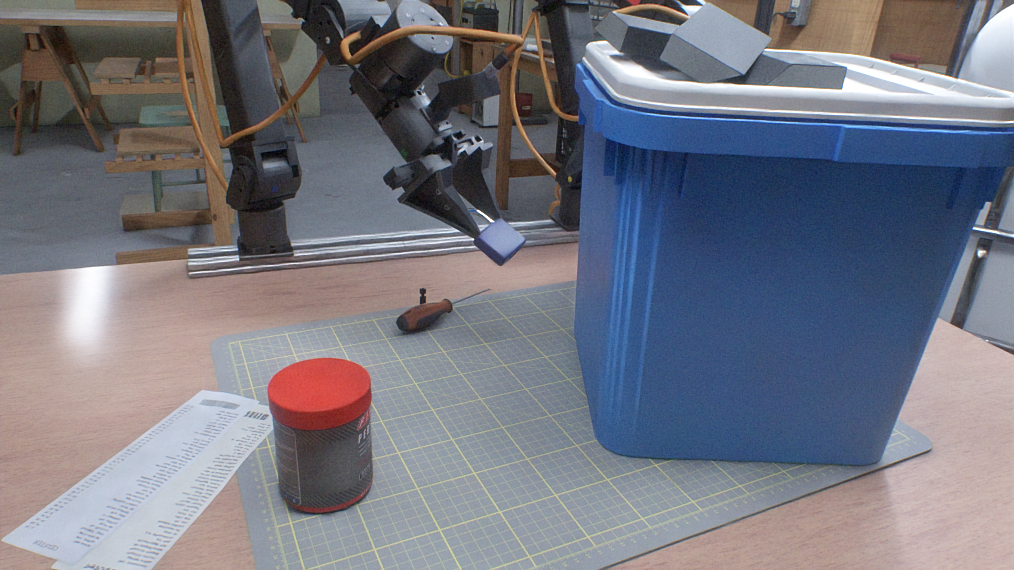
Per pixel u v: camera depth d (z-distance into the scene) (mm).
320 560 502
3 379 693
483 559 510
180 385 699
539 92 6204
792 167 510
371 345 784
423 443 630
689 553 530
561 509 562
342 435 521
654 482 597
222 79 877
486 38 644
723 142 489
